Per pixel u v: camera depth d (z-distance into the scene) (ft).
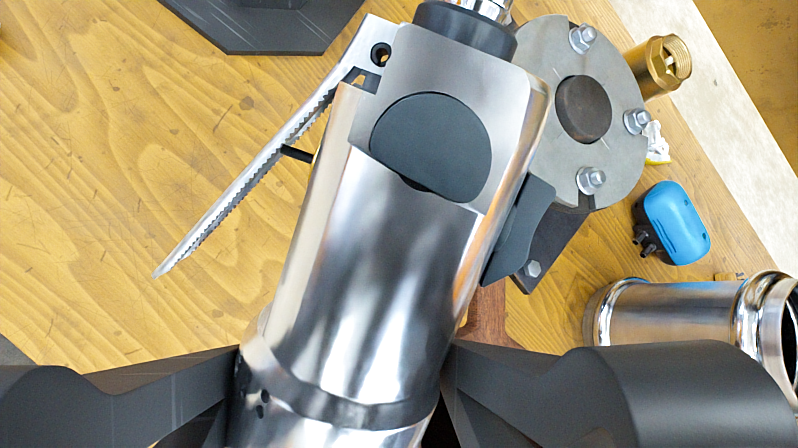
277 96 1.327
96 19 1.145
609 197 1.387
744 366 0.175
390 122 0.229
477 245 0.277
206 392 0.289
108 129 1.125
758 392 0.167
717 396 0.164
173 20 1.227
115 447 0.198
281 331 0.293
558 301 1.705
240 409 0.308
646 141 1.503
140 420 0.217
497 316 0.895
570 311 1.725
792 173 8.371
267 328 0.306
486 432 0.305
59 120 1.082
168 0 1.199
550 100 0.272
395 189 0.248
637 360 0.173
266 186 1.279
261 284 1.238
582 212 1.378
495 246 0.313
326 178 0.267
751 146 7.854
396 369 0.287
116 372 0.249
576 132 1.333
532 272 1.584
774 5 1.632
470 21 0.257
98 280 1.075
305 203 0.282
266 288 1.243
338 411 0.284
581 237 1.803
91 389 0.182
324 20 1.393
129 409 0.208
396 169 0.236
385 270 0.261
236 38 1.266
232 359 0.333
